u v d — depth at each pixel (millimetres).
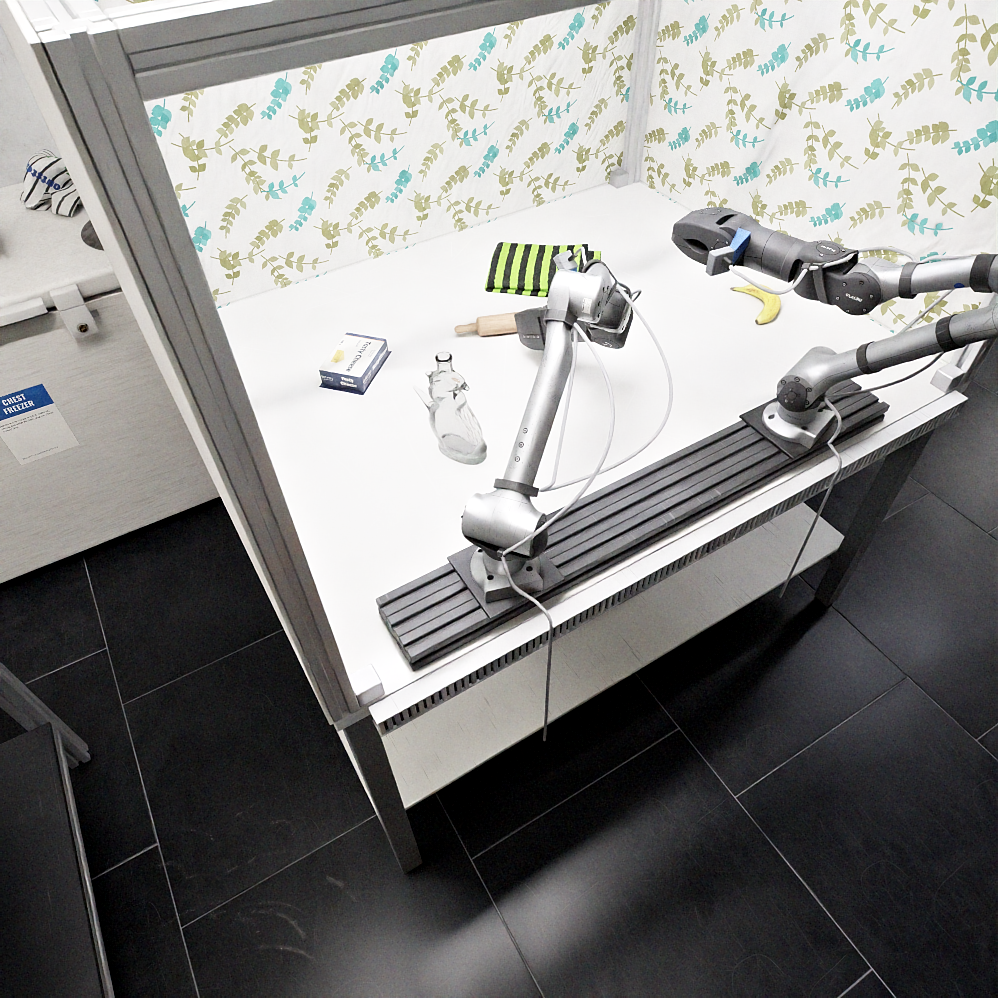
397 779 1531
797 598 2085
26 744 1602
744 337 1581
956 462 2427
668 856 1637
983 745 1788
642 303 1676
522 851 1651
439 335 1612
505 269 1768
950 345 1042
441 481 1316
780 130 1616
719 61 1682
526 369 1525
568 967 1500
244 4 431
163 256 506
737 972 1487
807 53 1489
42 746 1598
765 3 1525
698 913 1560
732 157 1761
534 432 1035
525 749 1809
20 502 1996
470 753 1564
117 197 460
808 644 1985
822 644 1984
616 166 2052
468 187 1847
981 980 1468
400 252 1853
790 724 1836
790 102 1567
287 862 1648
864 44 1384
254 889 1612
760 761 1775
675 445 1364
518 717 1616
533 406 1040
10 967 1321
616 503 1217
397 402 1465
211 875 1634
